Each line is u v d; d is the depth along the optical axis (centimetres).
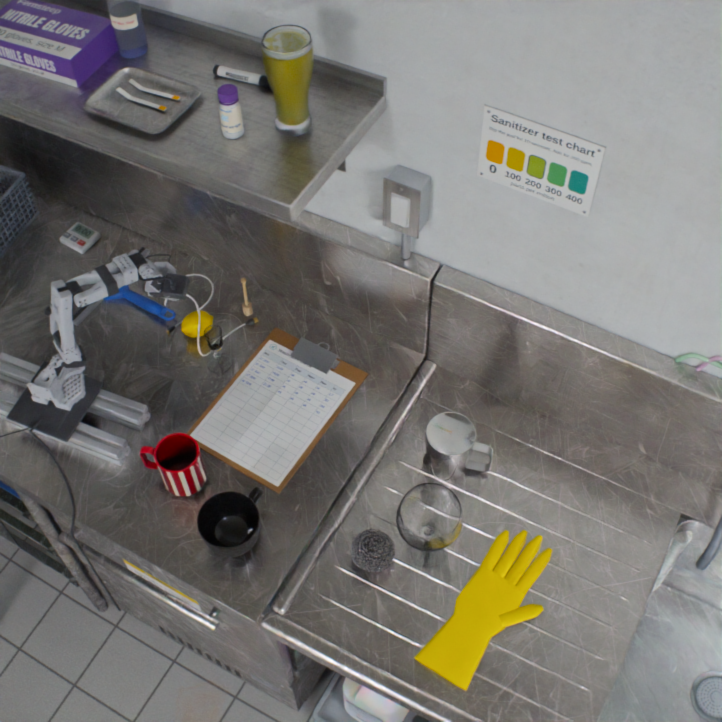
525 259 162.6
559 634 158.0
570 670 154.1
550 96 133.6
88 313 199.2
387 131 156.2
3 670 243.9
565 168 142.0
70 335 170.4
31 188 223.6
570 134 136.7
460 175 155.4
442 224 166.9
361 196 172.4
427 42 137.5
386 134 156.9
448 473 173.1
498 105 139.9
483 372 185.2
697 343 155.6
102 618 253.0
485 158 149.1
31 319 199.2
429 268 173.6
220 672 243.9
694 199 133.7
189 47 158.7
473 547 168.1
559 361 170.3
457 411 185.0
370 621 160.2
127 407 181.3
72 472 176.9
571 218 149.7
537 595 162.3
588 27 121.5
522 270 165.1
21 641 248.9
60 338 173.7
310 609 161.8
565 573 164.6
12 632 250.4
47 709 237.7
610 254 151.1
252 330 196.2
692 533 172.9
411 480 176.5
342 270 183.7
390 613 161.1
